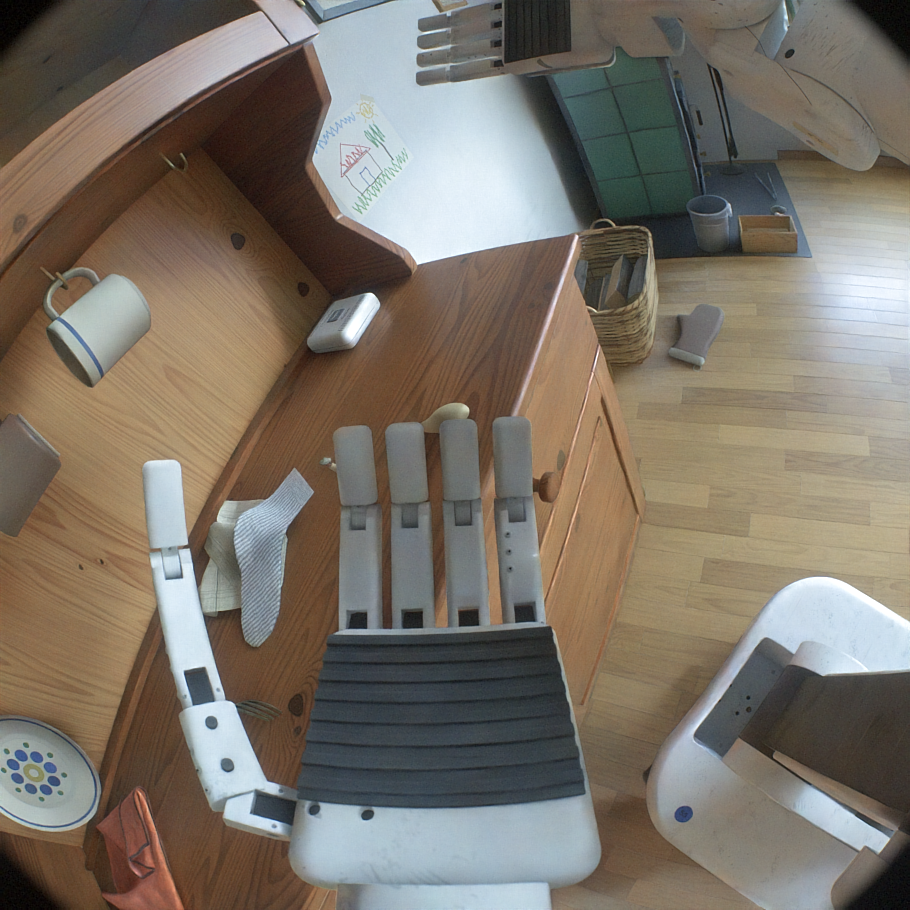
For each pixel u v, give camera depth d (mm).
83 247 366
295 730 316
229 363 617
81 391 431
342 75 711
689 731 515
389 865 68
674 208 1542
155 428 528
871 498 781
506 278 522
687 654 875
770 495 959
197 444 585
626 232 1401
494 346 459
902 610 604
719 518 1010
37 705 346
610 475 747
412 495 160
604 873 644
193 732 91
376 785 85
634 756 798
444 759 91
